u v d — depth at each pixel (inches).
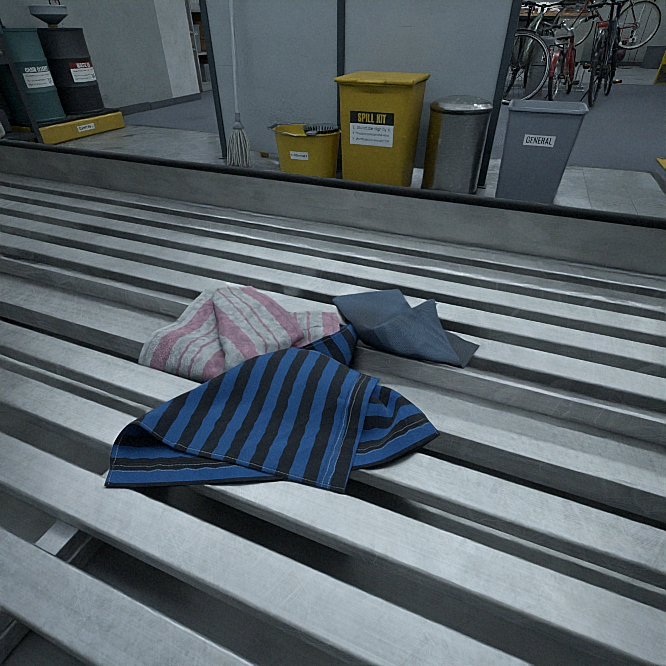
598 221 26.08
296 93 97.99
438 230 30.27
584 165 106.87
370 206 31.26
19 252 29.92
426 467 14.97
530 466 15.54
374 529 13.14
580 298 24.38
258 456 15.11
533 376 19.41
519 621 11.51
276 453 15.23
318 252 29.57
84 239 30.95
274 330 21.00
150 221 34.16
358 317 20.72
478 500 13.93
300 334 21.08
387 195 30.31
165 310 24.74
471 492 14.17
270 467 14.78
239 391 17.43
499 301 23.89
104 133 140.31
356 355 20.88
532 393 18.16
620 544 12.74
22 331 21.68
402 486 14.50
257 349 19.48
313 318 21.91
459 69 83.40
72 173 41.21
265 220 33.84
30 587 11.81
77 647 10.67
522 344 21.62
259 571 12.14
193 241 30.61
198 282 25.75
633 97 204.26
